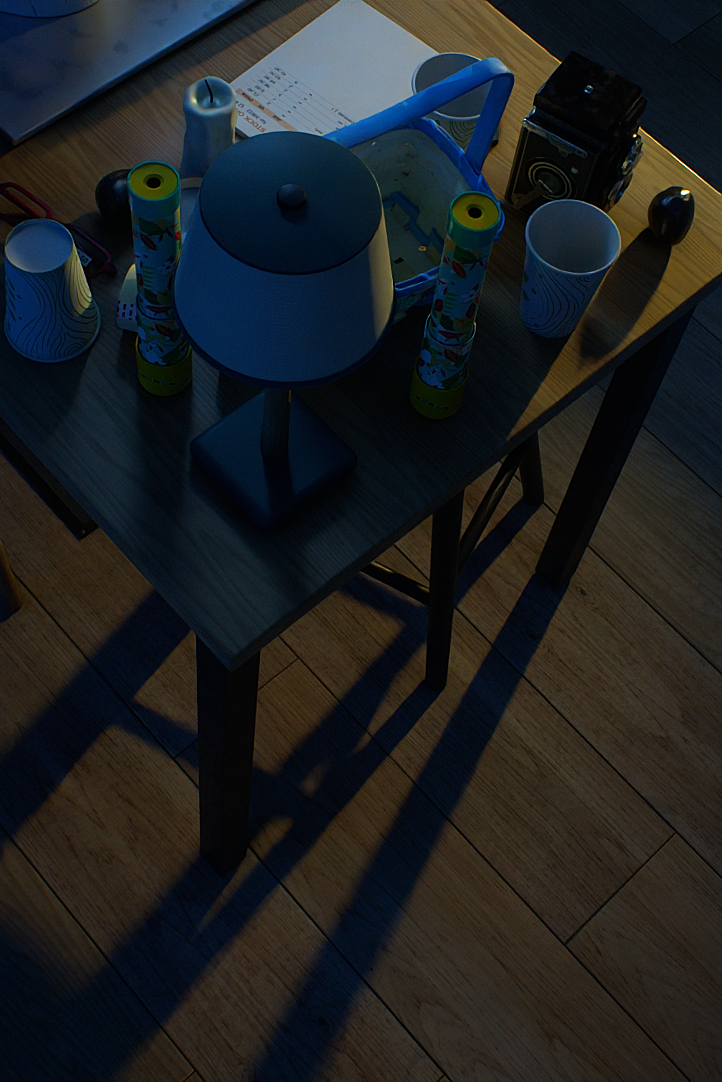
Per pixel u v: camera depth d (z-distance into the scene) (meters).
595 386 2.240
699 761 1.954
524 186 1.391
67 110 1.417
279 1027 1.735
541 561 2.034
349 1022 1.745
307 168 0.989
